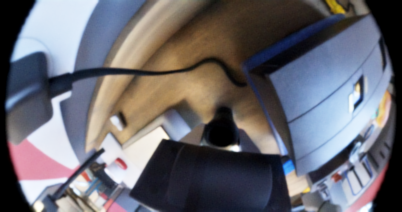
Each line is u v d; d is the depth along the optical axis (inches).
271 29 4.60
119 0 2.09
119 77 6.21
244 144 4.92
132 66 6.33
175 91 7.58
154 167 2.80
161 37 5.56
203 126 6.11
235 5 4.55
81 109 6.01
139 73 3.78
